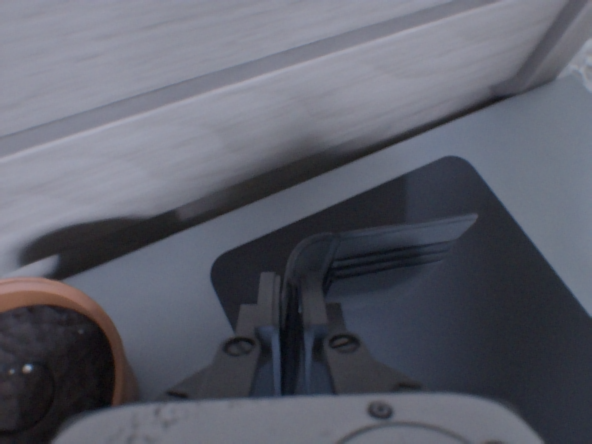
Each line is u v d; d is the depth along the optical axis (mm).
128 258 271
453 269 288
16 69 154
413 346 262
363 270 198
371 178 317
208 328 258
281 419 86
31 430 168
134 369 243
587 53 436
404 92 303
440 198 311
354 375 110
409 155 330
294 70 227
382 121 324
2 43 144
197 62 191
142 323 255
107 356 184
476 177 323
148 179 244
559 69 374
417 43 261
